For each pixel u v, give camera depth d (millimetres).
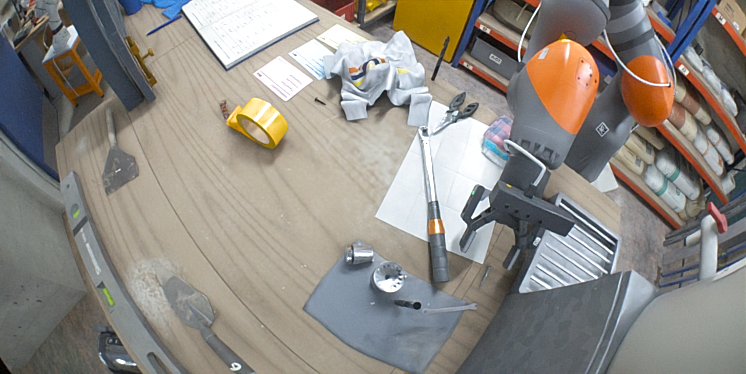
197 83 575
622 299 145
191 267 337
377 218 447
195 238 370
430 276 391
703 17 668
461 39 1975
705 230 131
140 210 370
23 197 529
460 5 1740
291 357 281
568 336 172
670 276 1026
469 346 314
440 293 372
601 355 114
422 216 456
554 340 185
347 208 452
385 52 684
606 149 626
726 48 769
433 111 606
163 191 407
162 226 366
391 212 455
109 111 457
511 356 222
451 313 350
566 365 138
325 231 421
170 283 307
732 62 752
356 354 299
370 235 427
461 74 2062
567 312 205
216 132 505
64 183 320
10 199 399
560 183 521
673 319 76
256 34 679
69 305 525
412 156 529
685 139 1059
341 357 293
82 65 1214
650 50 420
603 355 112
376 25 2317
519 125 381
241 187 445
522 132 370
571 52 343
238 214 414
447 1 1787
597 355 118
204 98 552
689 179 1107
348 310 343
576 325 175
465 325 338
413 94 575
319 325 323
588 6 359
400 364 292
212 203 416
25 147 646
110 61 395
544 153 344
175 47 642
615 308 145
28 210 530
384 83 579
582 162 700
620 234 1306
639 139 1390
